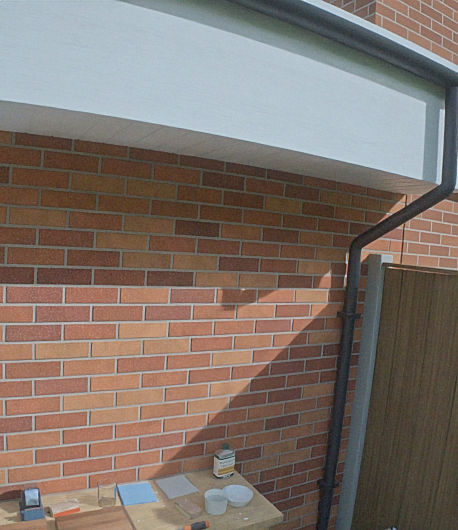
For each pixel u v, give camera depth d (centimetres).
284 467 237.3
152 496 184.9
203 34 131.9
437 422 208.3
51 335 172.5
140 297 188.7
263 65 143.1
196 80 132.6
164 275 192.8
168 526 165.6
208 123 136.1
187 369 203.3
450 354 204.2
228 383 214.1
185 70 130.5
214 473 204.9
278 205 216.9
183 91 131.0
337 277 240.2
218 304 207.4
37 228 166.3
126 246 183.5
